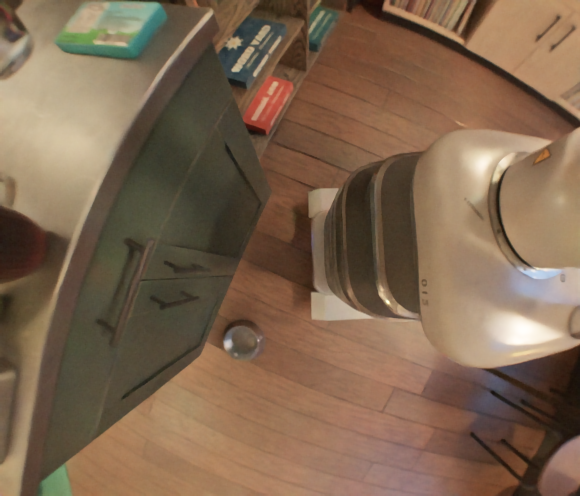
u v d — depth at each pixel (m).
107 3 0.217
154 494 0.988
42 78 0.228
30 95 0.226
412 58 1.204
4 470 0.180
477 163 0.275
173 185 0.376
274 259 1.105
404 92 1.180
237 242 0.889
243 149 0.575
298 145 1.152
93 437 0.361
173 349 0.668
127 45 0.208
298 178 1.137
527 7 0.734
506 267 0.262
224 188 0.592
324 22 1.045
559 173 0.175
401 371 1.055
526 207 0.219
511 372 1.043
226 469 1.010
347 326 1.077
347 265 0.513
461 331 0.263
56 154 0.216
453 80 1.192
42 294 0.202
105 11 0.215
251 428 1.033
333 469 1.009
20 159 0.217
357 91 1.180
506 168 0.272
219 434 1.030
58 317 0.212
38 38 0.237
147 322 0.471
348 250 0.513
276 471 1.010
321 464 1.013
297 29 0.781
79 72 0.227
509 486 0.972
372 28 1.226
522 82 1.147
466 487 0.981
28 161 0.216
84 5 0.218
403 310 0.424
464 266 0.267
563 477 0.569
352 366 1.060
